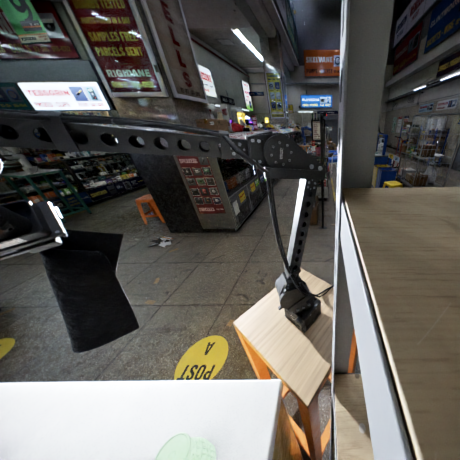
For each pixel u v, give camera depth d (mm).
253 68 11509
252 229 2888
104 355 1310
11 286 1886
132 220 3196
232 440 351
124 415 383
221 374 1205
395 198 159
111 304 393
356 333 91
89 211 3425
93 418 379
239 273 2028
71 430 364
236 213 2737
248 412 385
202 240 2620
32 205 282
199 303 1689
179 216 2672
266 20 6419
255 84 12700
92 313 376
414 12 9065
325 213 3392
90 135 226
